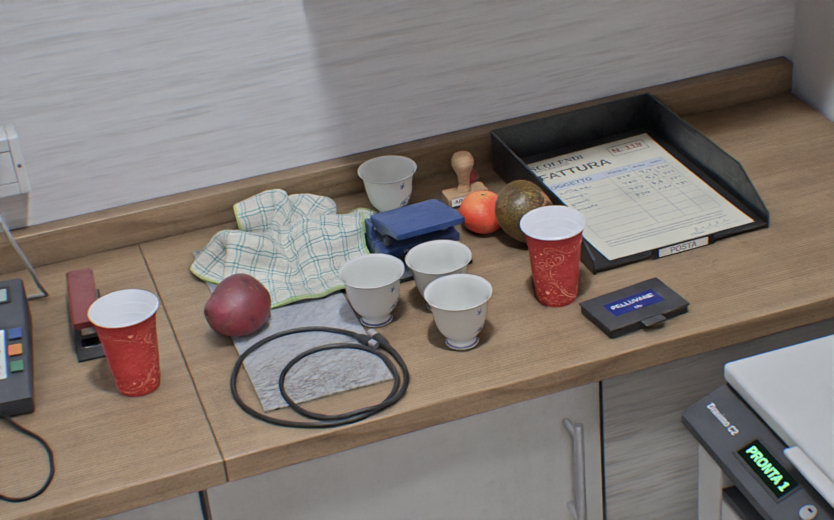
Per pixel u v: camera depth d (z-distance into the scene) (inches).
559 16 88.08
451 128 89.11
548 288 75.22
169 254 83.35
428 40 86.04
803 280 76.25
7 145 78.94
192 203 84.53
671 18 90.61
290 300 77.40
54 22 78.68
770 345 76.39
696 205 82.85
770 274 76.95
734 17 92.03
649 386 75.03
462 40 86.74
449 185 87.65
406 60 86.16
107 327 69.53
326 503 71.51
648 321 73.22
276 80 84.12
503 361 72.24
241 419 69.93
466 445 72.68
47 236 82.63
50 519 65.94
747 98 93.58
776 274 76.91
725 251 79.16
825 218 81.21
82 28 79.29
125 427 70.11
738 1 91.60
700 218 81.59
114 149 82.88
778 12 92.90
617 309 74.25
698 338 73.32
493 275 78.91
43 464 68.25
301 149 86.54
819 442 63.13
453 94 88.13
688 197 83.67
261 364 73.39
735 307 74.65
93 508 66.40
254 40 82.64
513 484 74.78
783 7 92.85
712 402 68.47
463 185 85.00
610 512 78.05
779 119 91.44
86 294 76.29
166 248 83.94
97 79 80.79
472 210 81.35
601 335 73.47
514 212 79.36
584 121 89.61
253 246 78.83
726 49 92.88
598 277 77.96
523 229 74.06
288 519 71.20
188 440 68.89
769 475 64.07
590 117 89.63
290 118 85.44
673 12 90.47
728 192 83.77
